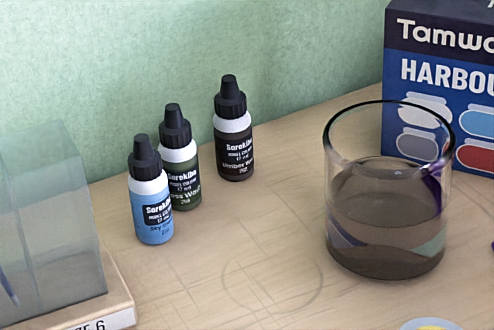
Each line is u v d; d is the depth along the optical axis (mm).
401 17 543
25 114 606
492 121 544
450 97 552
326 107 661
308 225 561
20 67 587
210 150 642
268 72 655
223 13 617
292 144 632
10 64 583
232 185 606
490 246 520
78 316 504
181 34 615
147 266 555
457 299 492
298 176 602
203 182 614
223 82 574
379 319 490
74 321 502
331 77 677
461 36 527
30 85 596
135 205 556
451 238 530
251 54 642
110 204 612
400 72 564
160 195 548
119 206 608
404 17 542
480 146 558
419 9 539
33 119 610
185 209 589
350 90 690
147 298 533
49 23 578
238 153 593
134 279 548
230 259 548
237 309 514
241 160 596
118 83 618
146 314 523
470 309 485
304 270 530
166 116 559
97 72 608
